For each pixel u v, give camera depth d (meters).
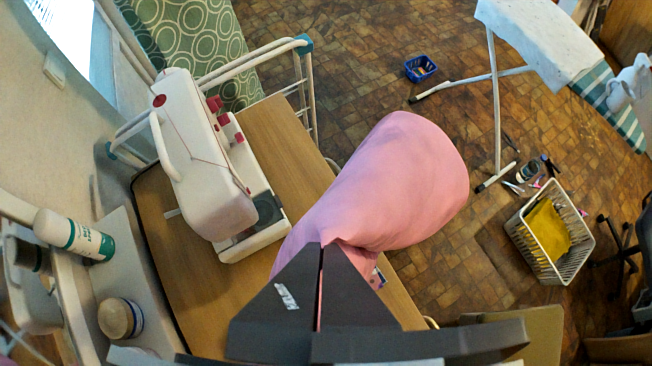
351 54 1.885
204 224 0.402
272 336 0.063
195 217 0.393
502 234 1.397
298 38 0.657
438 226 0.275
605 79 0.667
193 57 0.651
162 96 0.468
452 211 0.288
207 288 0.594
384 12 2.032
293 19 2.061
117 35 1.338
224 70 0.620
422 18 1.992
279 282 0.094
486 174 1.522
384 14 2.023
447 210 0.274
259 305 0.075
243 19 2.116
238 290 0.590
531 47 0.739
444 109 1.686
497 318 0.931
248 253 0.585
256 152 0.701
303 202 0.649
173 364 0.056
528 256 1.286
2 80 0.286
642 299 1.018
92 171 0.558
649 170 1.395
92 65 0.935
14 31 0.321
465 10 2.022
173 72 0.508
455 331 0.058
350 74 1.822
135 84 1.496
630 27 1.360
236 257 0.569
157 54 0.743
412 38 1.914
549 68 0.714
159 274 0.610
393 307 0.556
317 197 0.650
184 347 0.565
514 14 0.770
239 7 2.185
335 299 0.081
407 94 1.740
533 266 1.277
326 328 0.064
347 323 0.066
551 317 0.891
